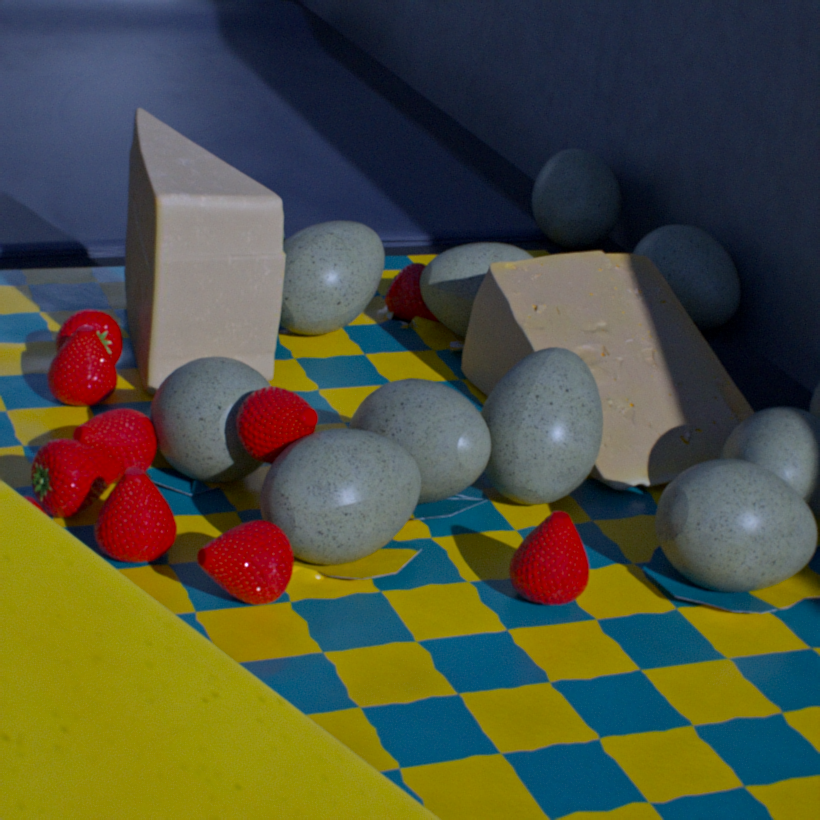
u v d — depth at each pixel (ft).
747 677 2.505
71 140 4.338
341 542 2.582
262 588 2.494
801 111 3.415
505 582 2.674
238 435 2.707
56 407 3.054
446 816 2.161
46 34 5.148
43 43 5.093
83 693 1.694
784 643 2.597
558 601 2.597
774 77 3.489
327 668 2.422
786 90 3.455
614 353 3.146
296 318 3.351
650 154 3.946
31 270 3.599
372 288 3.401
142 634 1.792
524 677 2.450
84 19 5.249
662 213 3.916
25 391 3.098
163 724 1.715
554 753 2.298
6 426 2.972
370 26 5.420
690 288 3.552
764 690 2.479
